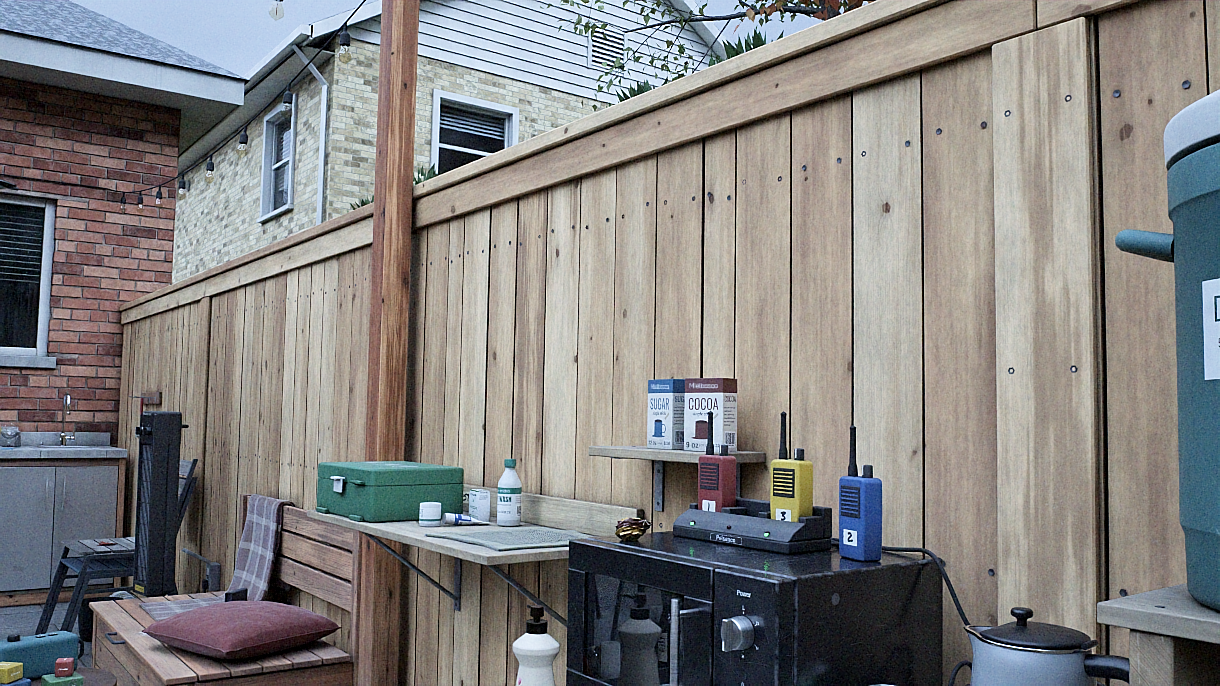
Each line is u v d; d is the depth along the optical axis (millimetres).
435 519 2212
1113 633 1237
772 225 1763
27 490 5673
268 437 3966
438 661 2689
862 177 1604
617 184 2147
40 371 6259
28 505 5672
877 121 1586
